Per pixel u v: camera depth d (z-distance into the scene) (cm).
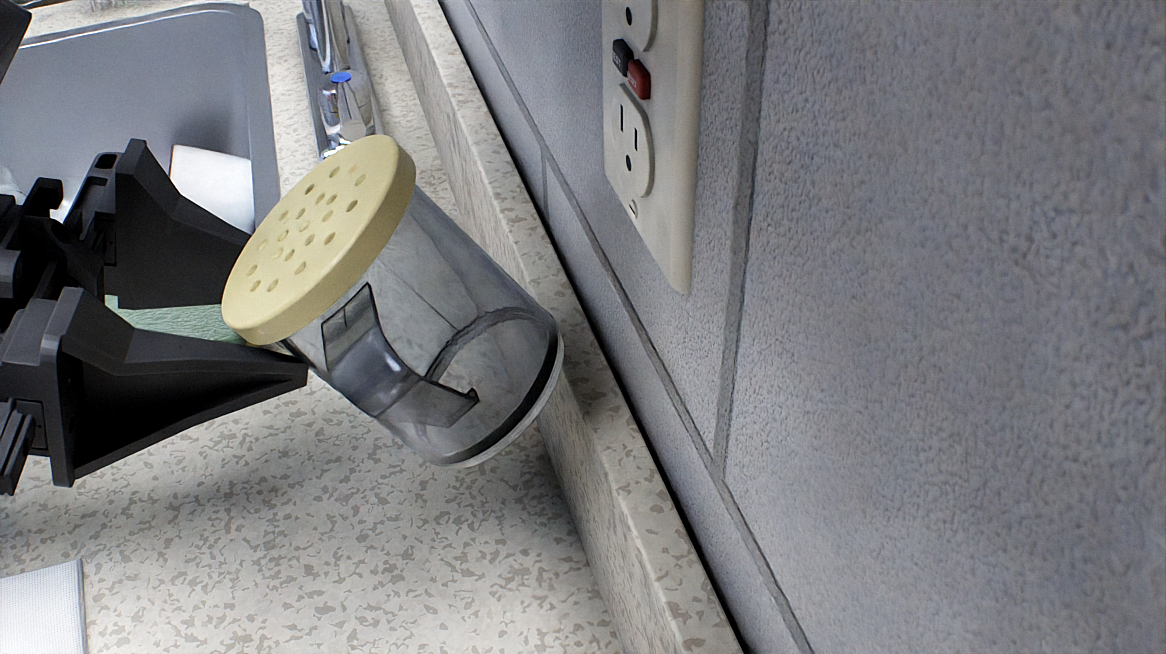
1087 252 12.8
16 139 90.5
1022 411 15.0
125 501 46.5
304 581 43.1
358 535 45.0
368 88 65.5
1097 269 12.7
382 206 30.0
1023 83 13.4
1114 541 13.4
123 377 31.3
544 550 44.2
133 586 42.9
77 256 31.8
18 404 27.9
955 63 14.8
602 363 39.9
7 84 87.3
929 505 18.4
